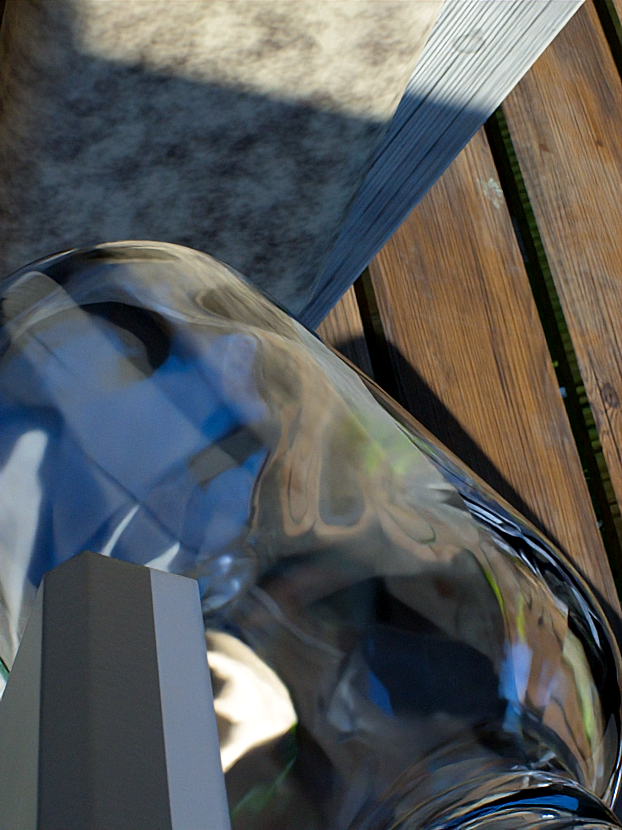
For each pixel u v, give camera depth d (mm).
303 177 286
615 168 1164
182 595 110
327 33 259
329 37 259
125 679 98
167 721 96
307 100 270
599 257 1109
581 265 1097
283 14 254
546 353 1042
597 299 1087
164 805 88
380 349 988
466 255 1055
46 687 98
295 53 261
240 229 295
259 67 262
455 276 1041
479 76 342
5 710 111
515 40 335
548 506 980
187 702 98
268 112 271
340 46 262
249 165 281
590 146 1164
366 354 975
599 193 1142
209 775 92
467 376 1004
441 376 994
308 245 302
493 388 1008
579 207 1126
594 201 1136
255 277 307
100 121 266
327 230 301
